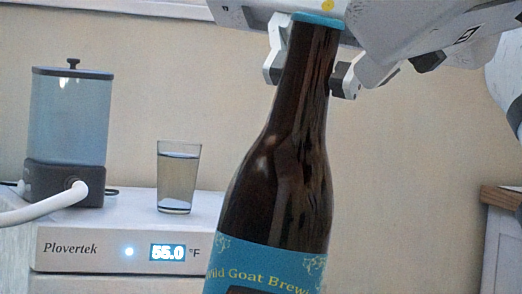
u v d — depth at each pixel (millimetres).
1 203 2501
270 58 906
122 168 2852
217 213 2544
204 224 2386
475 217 3144
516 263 3014
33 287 2232
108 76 2452
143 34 2839
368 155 3038
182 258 2309
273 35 917
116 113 2836
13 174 2777
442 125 3092
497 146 3145
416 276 3108
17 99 2764
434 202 3105
